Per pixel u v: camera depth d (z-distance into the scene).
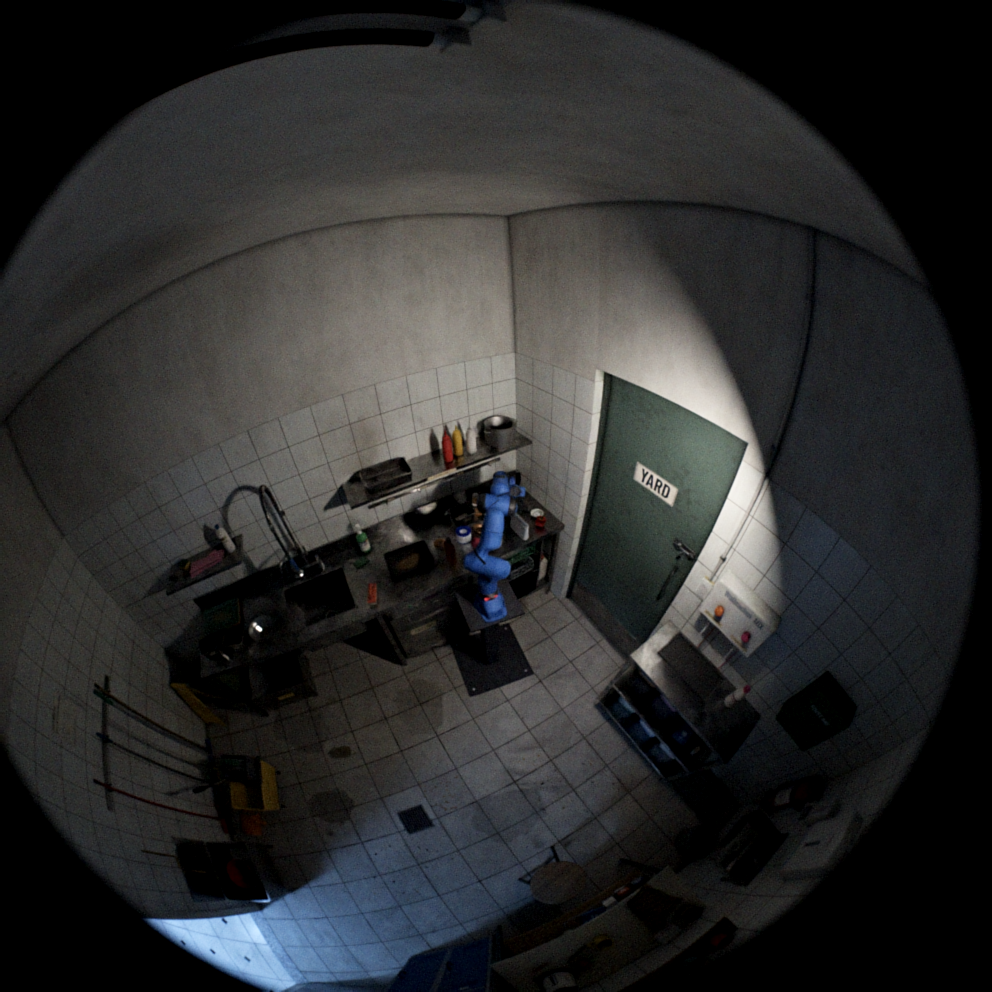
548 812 1.533
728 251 0.654
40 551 0.765
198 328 1.151
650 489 1.699
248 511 1.869
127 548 1.444
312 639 1.844
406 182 0.753
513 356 2.186
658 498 1.664
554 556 2.662
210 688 2.266
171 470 1.445
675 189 0.565
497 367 2.182
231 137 0.177
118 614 1.490
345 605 2.376
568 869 0.936
